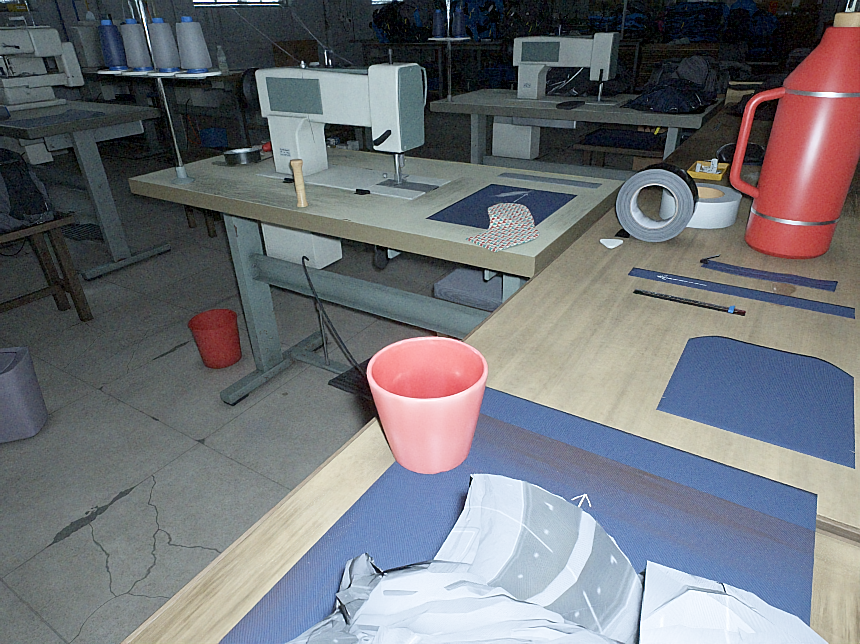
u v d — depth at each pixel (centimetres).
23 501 153.0
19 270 297.9
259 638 39.0
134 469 162.6
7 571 133.5
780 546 44.2
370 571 32.4
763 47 1018.3
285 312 246.0
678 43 680.1
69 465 164.9
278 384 198.0
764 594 40.7
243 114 433.8
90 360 216.0
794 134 85.7
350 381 177.8
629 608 25.9
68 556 136.7
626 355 69.1
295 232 166.1
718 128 190.1
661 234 100.1
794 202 88.8
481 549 28.7
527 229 108.3
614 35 235.1
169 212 379.9
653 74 420.8
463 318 145.0
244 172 157.2
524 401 61.5
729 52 752.8
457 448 50.9
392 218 117.9
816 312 77.0
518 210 118.5
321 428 176.1
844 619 38.9
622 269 91.6
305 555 44.8
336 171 153.7
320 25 941.1
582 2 1617.4
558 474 51.7
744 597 23.4
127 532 142.6
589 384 64.0
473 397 48.1
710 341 71.2
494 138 285.9
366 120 131.9
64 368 211.6
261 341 191.8
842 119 81.7
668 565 43.0
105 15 502.0
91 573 132.3
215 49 791.3
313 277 169.8
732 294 82.4
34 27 271.8
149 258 307.2
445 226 112.5
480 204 124.3
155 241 330.7
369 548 45.2
